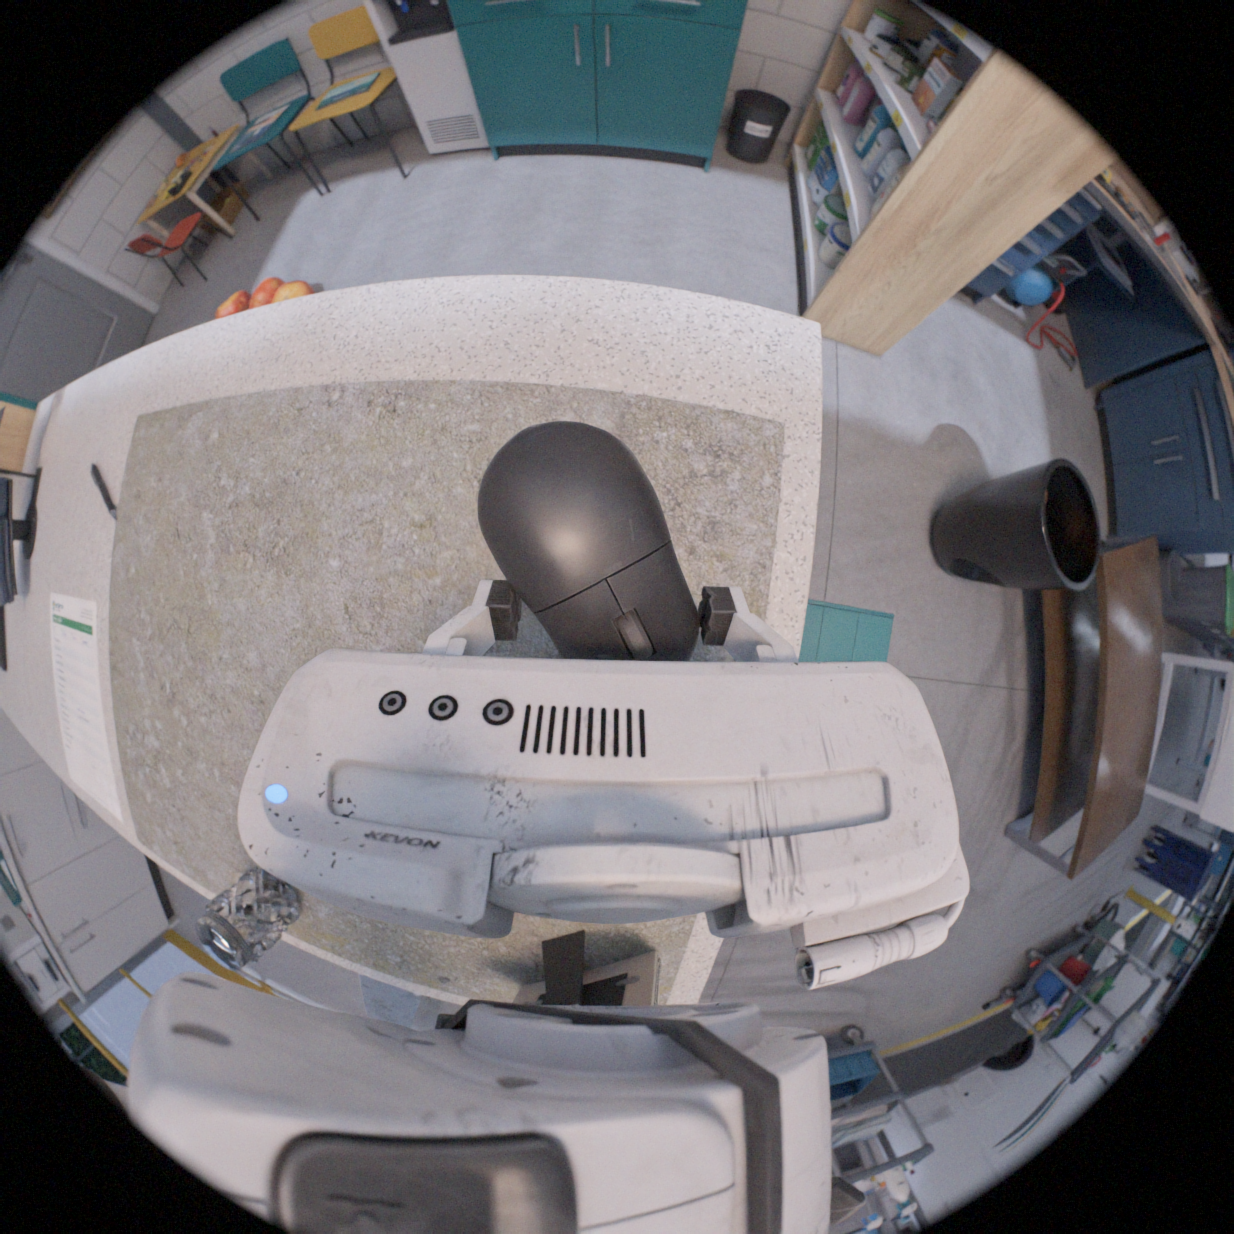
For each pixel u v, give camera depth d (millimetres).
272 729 94
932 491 1172
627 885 75
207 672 291
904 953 71
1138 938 1314
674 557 152
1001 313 1115
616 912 82
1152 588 733
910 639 1199
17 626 302
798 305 1146
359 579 285
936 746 100
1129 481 963
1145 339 624
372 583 285
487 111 839
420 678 115
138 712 296
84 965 552
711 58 558
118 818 305
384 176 1123
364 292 275
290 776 86
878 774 98
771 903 75
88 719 302
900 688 116
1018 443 1151
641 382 278
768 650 137
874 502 1179
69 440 284
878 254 712
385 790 93
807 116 798
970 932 1263
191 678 292
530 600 145
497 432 279
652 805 94
